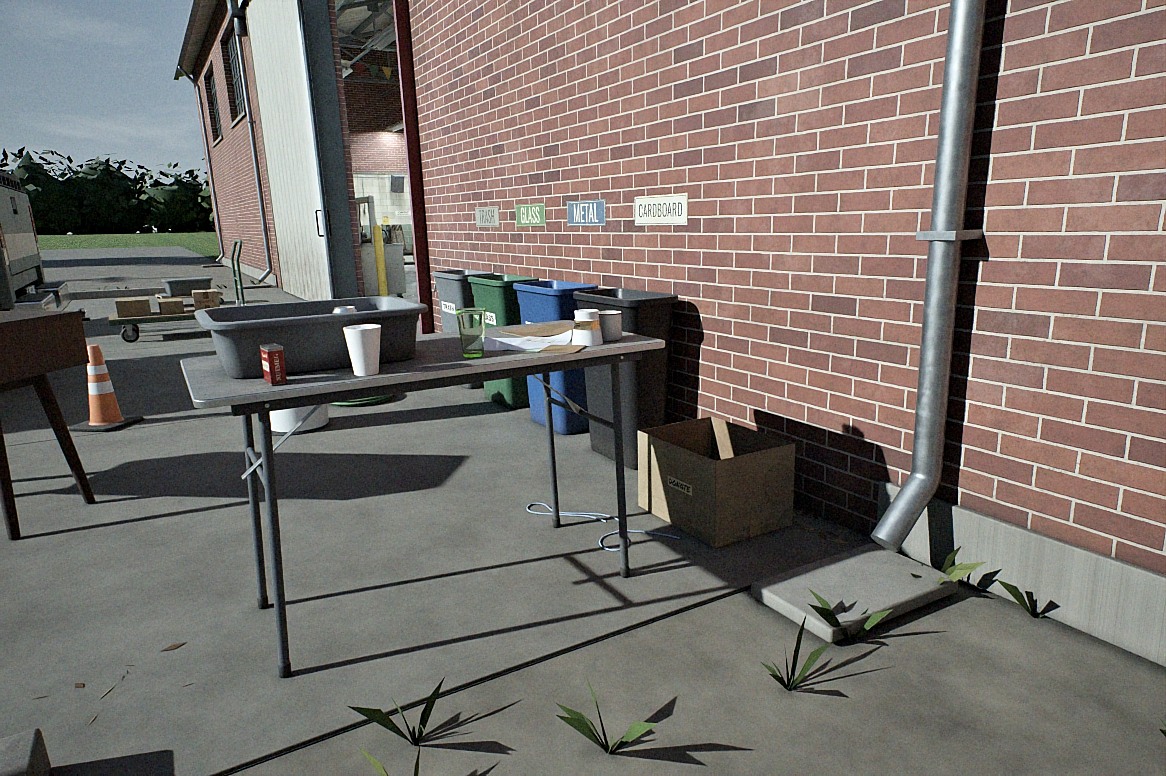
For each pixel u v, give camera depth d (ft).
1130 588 6.131
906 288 7.578
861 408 8.265
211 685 6.077
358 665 6.261
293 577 7.850
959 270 6.892
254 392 5.363
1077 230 6.167
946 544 7.498
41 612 7.351
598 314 6.972
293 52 30.116
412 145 19.514
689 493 8.473
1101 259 6.047
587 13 11.920
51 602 7.536
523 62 13.999
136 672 6.300
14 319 8.931
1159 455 5.895
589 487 10.175
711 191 9.922
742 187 9.408
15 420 14.735
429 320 20.582
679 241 10.654
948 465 7.446
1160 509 5.943
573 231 13.238
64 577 8.059
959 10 6.399
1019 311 6.646
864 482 8.372
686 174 10.322
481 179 16.432
